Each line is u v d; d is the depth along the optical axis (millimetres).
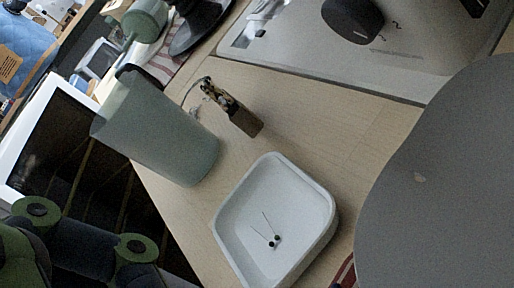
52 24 3144
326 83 323
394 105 256
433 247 129
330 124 292
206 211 345
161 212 403
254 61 445
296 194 271
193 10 624
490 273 121
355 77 300
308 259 226
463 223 137
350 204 238
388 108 258
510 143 161
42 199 123
